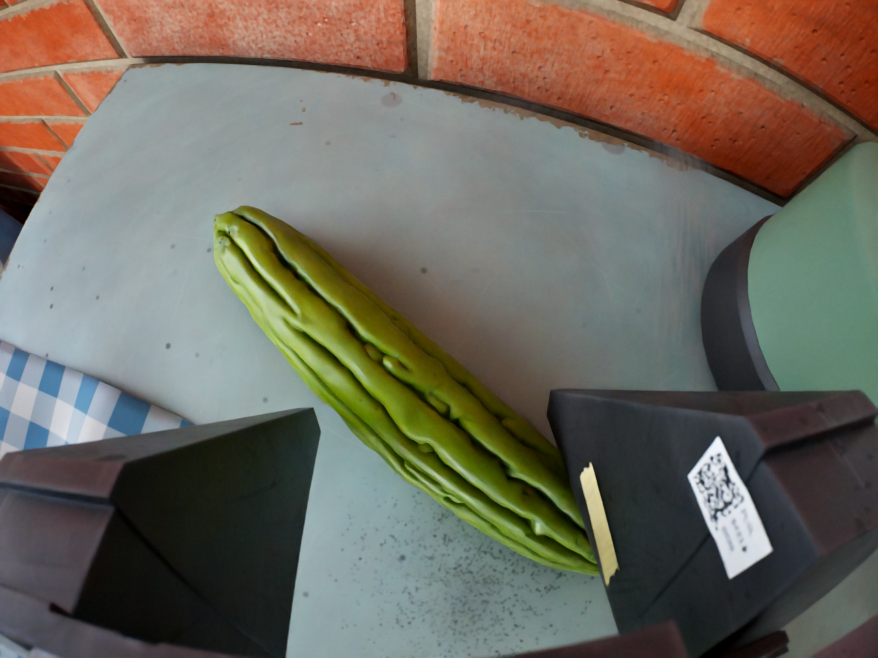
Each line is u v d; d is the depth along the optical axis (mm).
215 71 198
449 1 149
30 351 150
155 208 172
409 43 177
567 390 123
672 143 185
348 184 176
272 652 69
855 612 123
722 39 123
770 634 54
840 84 110
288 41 186
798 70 117
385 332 120
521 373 155
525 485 114
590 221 174
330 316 120
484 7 148
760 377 125
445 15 157
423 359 119
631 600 72
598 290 165
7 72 220
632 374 156
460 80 192
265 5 164
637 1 124
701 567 51
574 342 159
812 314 99
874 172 80
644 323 162
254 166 178
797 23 99
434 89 193
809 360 103
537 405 152
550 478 113
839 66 104
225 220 136
